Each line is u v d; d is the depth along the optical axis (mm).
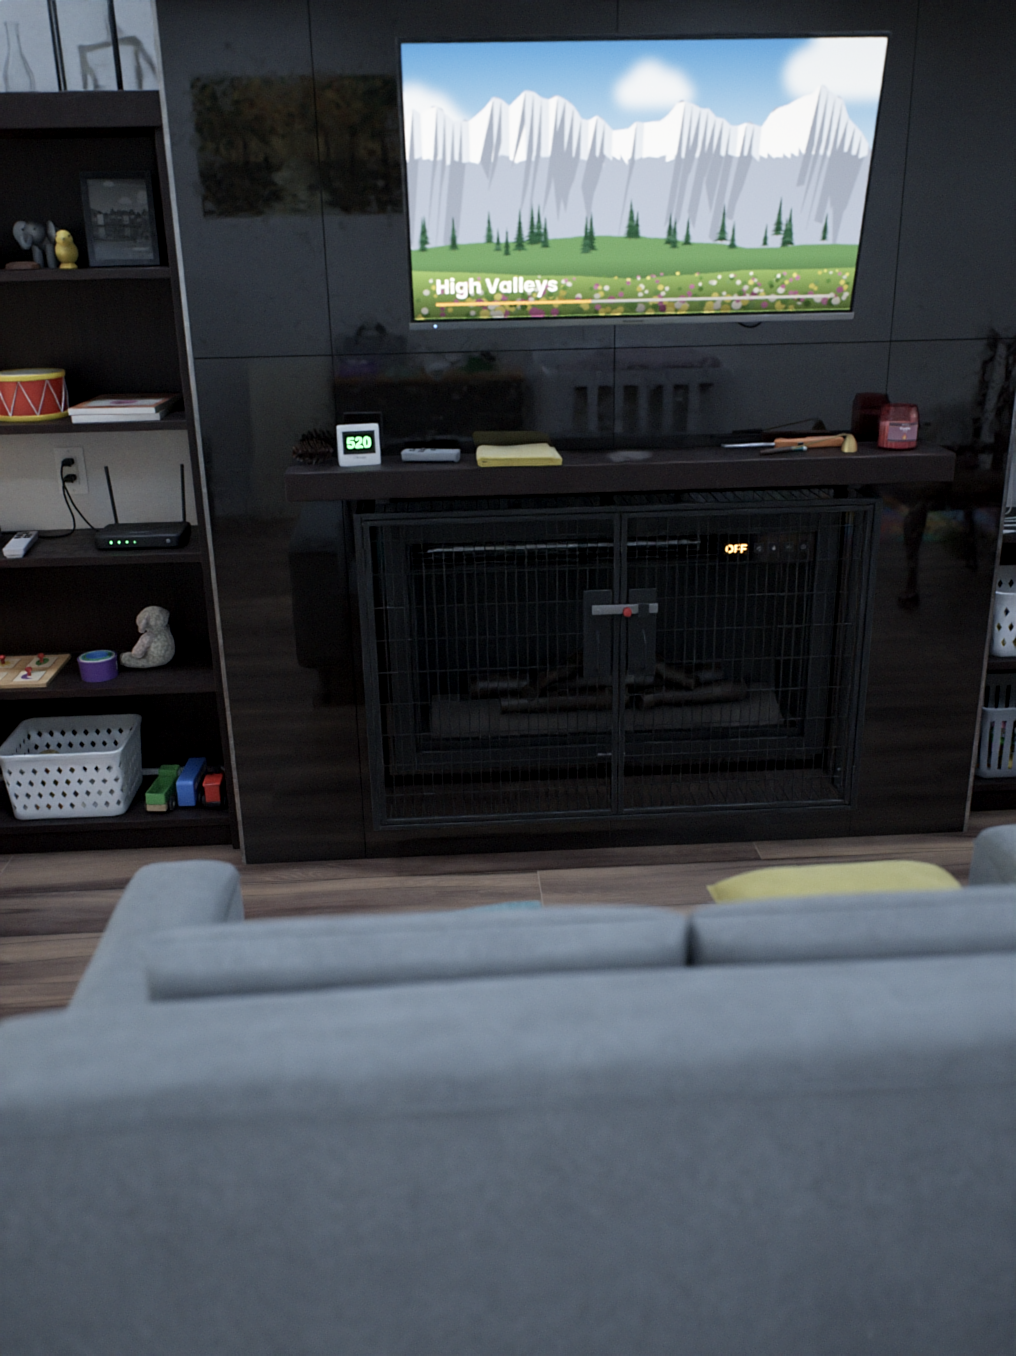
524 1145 1144
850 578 2834
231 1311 1190
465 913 1310
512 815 2857
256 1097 1110
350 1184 1147
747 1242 1199
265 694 2851
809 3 2424
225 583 2755
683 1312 1225
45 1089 1108
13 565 2799
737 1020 1157
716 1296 1221
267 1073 1112
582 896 2827
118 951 1576
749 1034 1141
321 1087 1111
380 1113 1119
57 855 3061
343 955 1253
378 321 2582
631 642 2726
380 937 1269
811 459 2565
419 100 2244
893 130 2513
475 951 1257
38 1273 1161
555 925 1281
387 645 2828
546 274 2424
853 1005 1177
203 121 2432
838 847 3024
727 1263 1207
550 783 2972
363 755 2918
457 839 3009
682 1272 1207
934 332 2658
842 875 1803
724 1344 1243
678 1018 1163
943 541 2821
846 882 1782
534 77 2235
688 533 2655
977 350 2677
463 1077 1118
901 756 3004
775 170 2347
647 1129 1146
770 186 2362
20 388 2716
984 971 1229
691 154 2322
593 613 2688
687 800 3010
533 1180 1158
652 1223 1184
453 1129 1133
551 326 2606
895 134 2516
